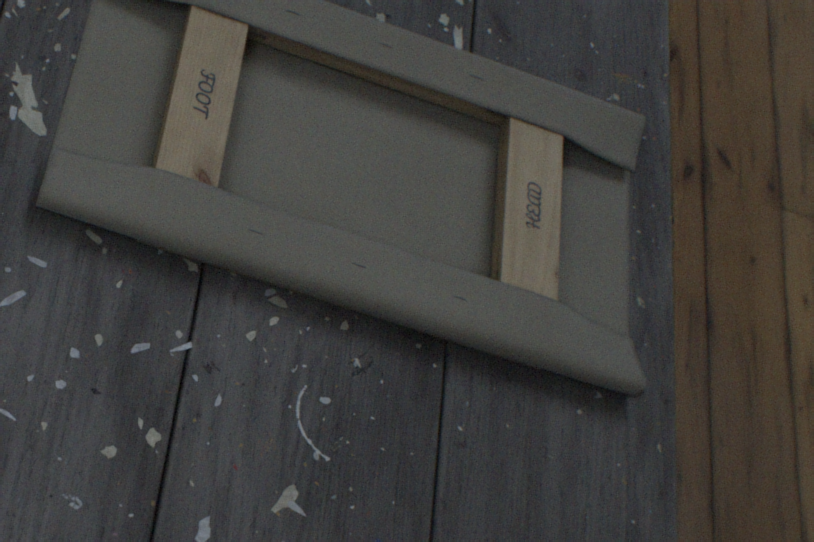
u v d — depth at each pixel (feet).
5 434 2.605
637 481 2.968
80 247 2.841
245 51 3.210
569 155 3.351
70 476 2.603
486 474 2.868
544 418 2.975
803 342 7.000
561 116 3.304
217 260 2.861
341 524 2.719
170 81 3.106
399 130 3.233
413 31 3.399
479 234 3.157
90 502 2.590
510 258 3.063
